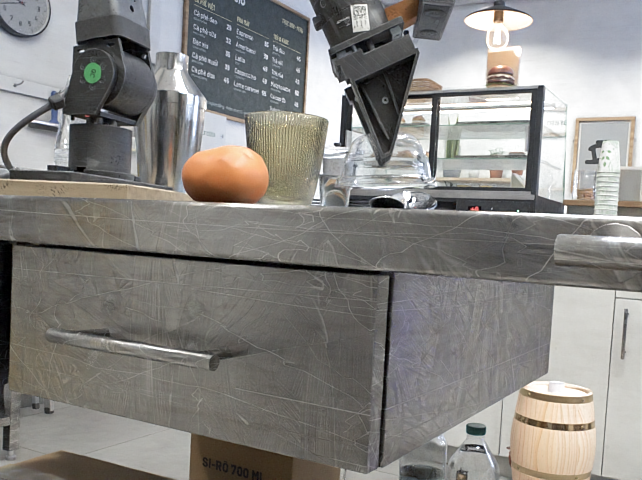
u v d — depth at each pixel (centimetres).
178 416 56.2
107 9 72.7
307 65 501.0
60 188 67.5
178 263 55.8
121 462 257.1
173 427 56.4
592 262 33.6
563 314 248.4
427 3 63.1
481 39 558.0
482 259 41.5
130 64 73.8
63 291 62.2
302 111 501.9
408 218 43.7
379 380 48.8
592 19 518.1
